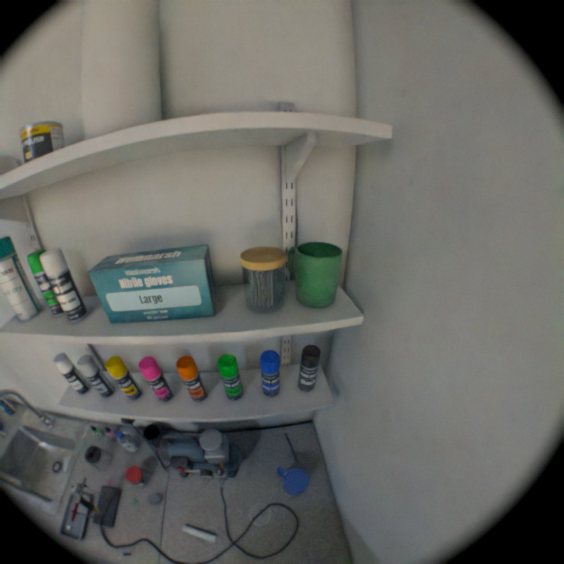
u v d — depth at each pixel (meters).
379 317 0.336
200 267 0.297
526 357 0.095
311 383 0.467
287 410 0.443
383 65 0.208
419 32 0.128
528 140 0.077
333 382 0.561
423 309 0.231
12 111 0.201
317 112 0.312
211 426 0.749
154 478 0.540
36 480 0.439
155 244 0.389
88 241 0.364
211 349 0.532
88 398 0.427
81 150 0.168
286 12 0.217
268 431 0.754
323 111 0.312
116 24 0.119
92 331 0.295
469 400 0.146
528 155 0.081
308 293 0.338
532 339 0.092
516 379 0.100
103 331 0.297
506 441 0.092
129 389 0.426
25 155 0.180
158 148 0.238
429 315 0.220
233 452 0.586
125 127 0.185
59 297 0.285
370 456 0.329
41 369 0.528
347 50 0.256
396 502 0.217
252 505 0.486
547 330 0.080
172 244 0.394
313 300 0.340
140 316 0.319
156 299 0.309
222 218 0.384
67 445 0.626
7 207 0.244
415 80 0.168
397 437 0.258
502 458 0.089
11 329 0.270
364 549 0.257
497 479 0.084
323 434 0.646
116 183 0.325
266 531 0.404
